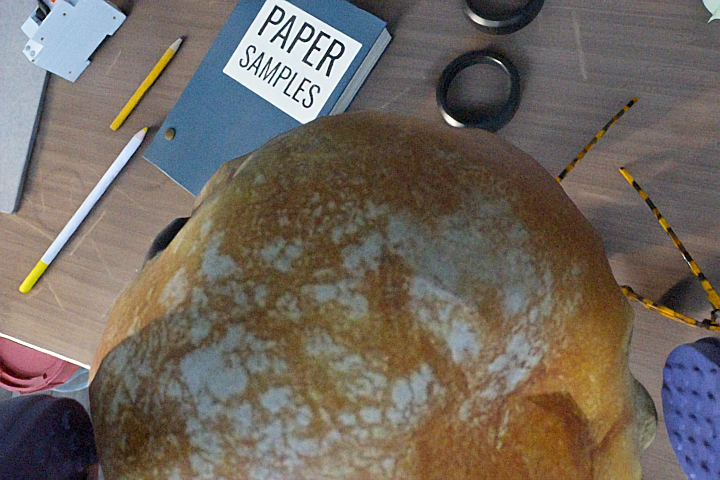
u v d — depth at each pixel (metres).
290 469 0.071
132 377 0.085
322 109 0.455
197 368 0.077
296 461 0.071
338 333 0.072
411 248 0.073
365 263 0.073
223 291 0.078
